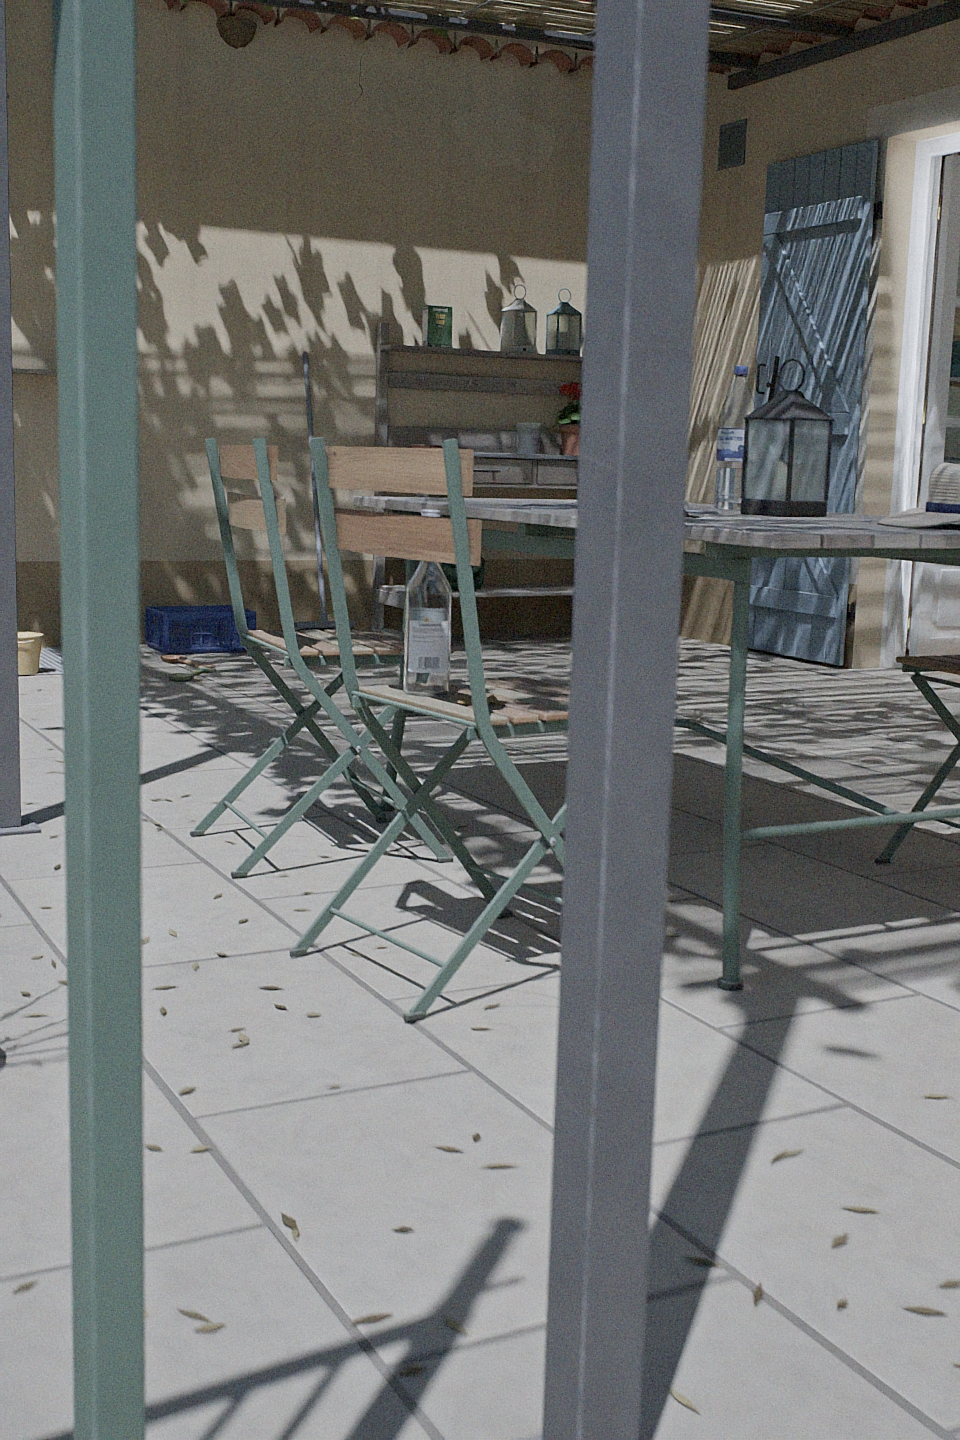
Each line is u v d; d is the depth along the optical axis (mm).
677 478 1159
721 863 3358
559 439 7554
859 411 6477
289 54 6695
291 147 6762
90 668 819
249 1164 1876
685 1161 1920
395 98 6942
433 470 2299
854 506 6586
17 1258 1647
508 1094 2111
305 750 4494
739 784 2556
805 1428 1395
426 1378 1453
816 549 2572
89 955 843
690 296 1139
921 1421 1412
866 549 2621
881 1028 2396
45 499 6521
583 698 1196
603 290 1142
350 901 2993
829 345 6590
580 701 1200
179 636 6877
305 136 6783
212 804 3778
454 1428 1379
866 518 3164
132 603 826
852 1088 2161
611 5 1114
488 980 2564
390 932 2806
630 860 1194
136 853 849
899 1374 1482
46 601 6588
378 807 3628
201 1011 2386
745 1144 1974
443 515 3622
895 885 3221
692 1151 1949
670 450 1152
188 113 6540
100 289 791
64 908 2891
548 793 4011
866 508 6551
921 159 6384
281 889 3065
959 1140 2005
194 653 6568
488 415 7397
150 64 6438
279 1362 1470
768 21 6237
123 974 855
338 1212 1765
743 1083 2165
